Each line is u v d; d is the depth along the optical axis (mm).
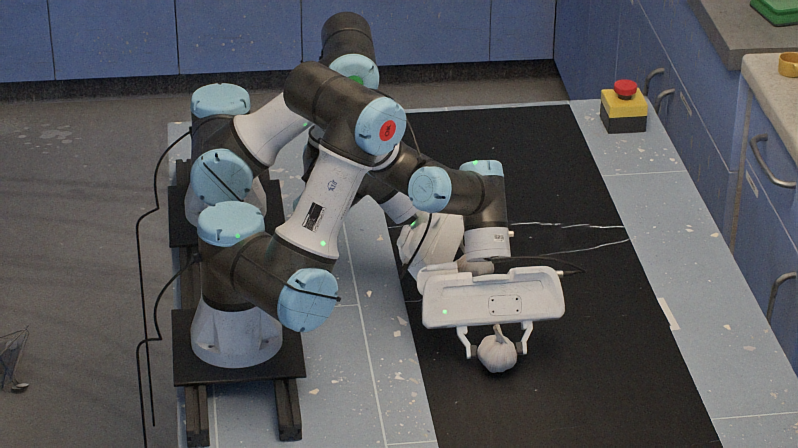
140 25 4551
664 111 3532
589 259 2721
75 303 3902
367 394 2427
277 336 2444
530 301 2468
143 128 4600
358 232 2790
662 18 3508
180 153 3007
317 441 2339
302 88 2313
